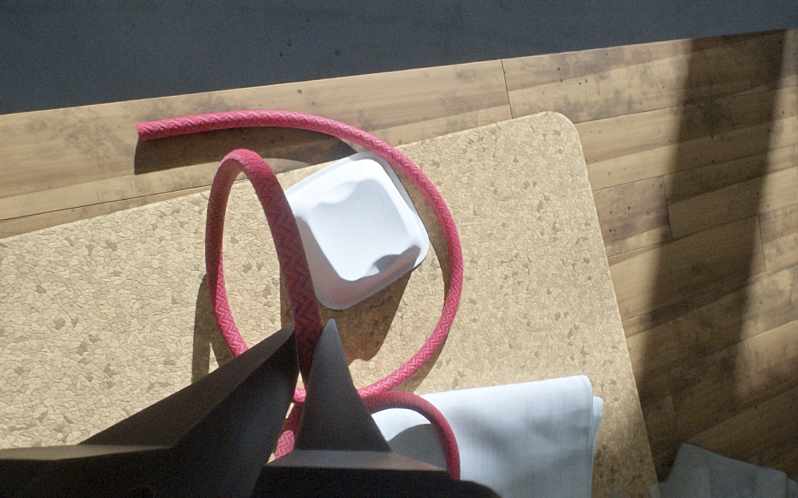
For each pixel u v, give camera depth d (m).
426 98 0.233
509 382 0.247
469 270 0.238
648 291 0.280
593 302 0.263
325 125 0.209
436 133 0.235
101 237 0.186
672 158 0.284
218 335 0.201
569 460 0.249
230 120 0.197
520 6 1.215
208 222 0.182
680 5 1.386
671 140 0.284
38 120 0.182
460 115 0.239
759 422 0.313
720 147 0.297
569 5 1.263
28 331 0.179
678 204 0.287
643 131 0.277
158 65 0.952
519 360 0.248
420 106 0.232
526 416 0.234
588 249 0.261
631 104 0.274
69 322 0.183
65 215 0.186
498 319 0.244
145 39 0.944
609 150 0.269
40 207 0.183
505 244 0.244
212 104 0.202
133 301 0.190
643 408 0.281
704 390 0.296
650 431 0.283
